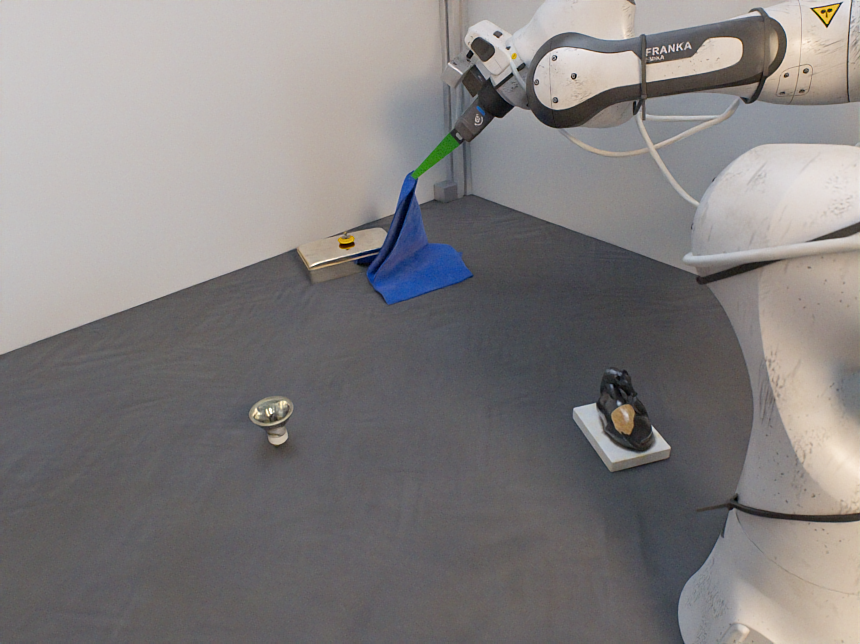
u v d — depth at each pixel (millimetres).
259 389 814
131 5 856
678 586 538
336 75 1095
